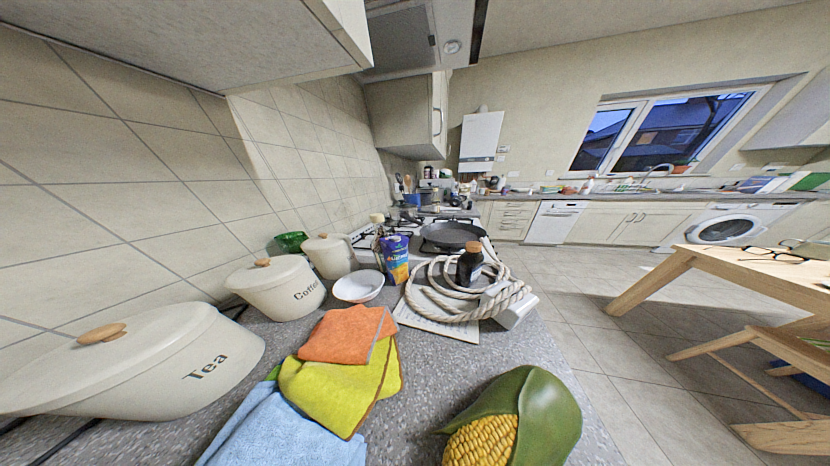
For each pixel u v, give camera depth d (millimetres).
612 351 845
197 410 164
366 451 137
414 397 170
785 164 1533
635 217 1565
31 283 165
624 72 1389
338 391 144
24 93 156
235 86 257
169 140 236
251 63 208
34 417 164
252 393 149
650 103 1549
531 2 1023
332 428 130
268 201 367
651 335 920
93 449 143
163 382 137
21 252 160
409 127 728
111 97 194
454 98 1703
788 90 1295
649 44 1282
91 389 110
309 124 450
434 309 276
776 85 1347
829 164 1414
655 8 1086
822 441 446
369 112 722
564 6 1054
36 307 167
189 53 189
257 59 202
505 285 264
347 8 167
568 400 135
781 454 529
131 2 135
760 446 530
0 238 152
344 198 618
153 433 151
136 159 213
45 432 154
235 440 115
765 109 1387
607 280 1393
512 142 1841
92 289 193
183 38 169
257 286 209
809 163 1495
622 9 1086
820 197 1236
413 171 1544
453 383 180
